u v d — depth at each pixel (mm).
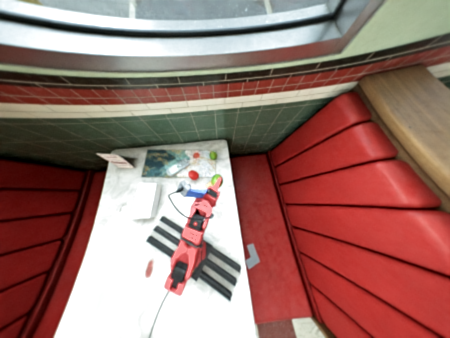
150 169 654
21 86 369
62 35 321
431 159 354
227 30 341
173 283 296
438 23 368
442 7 341
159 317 478
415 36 380
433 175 354
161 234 541
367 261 457
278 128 698
